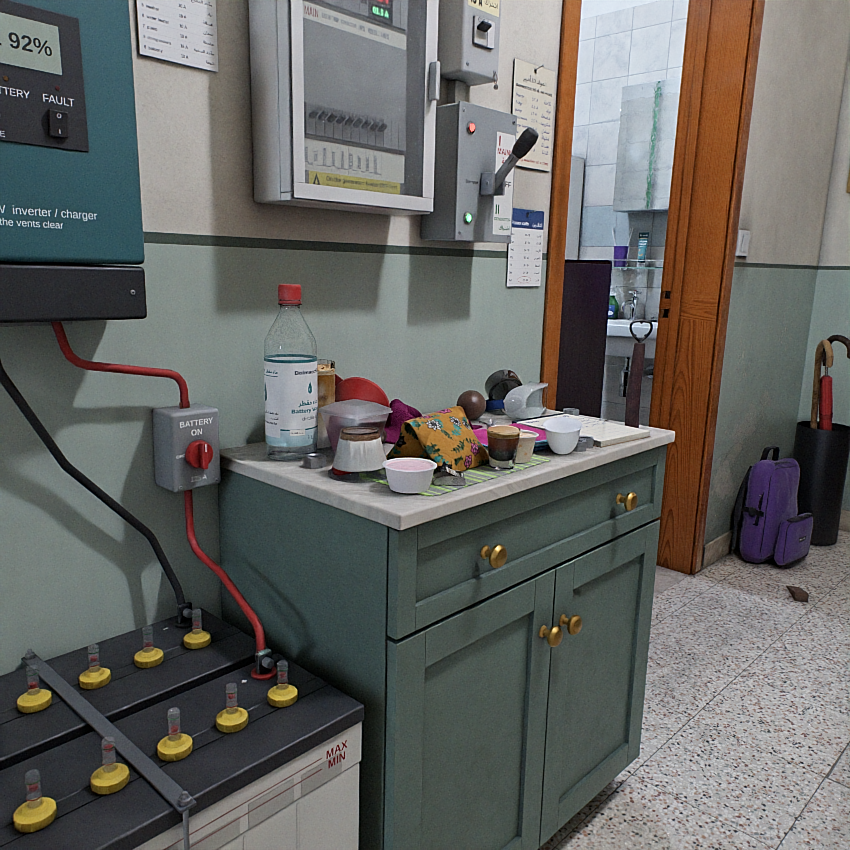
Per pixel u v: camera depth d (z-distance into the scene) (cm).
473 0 139.6
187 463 112.9
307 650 111.6
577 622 125.6
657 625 237.4
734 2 241.2
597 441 131.4
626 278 385.2
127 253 97.0
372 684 102.1
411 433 113.0
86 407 107.1
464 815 117.3
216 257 118.0
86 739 88.9
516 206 169.9
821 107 295.8
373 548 98.2
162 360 114.2
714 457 276.7
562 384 280.3
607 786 163.2
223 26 113.0
